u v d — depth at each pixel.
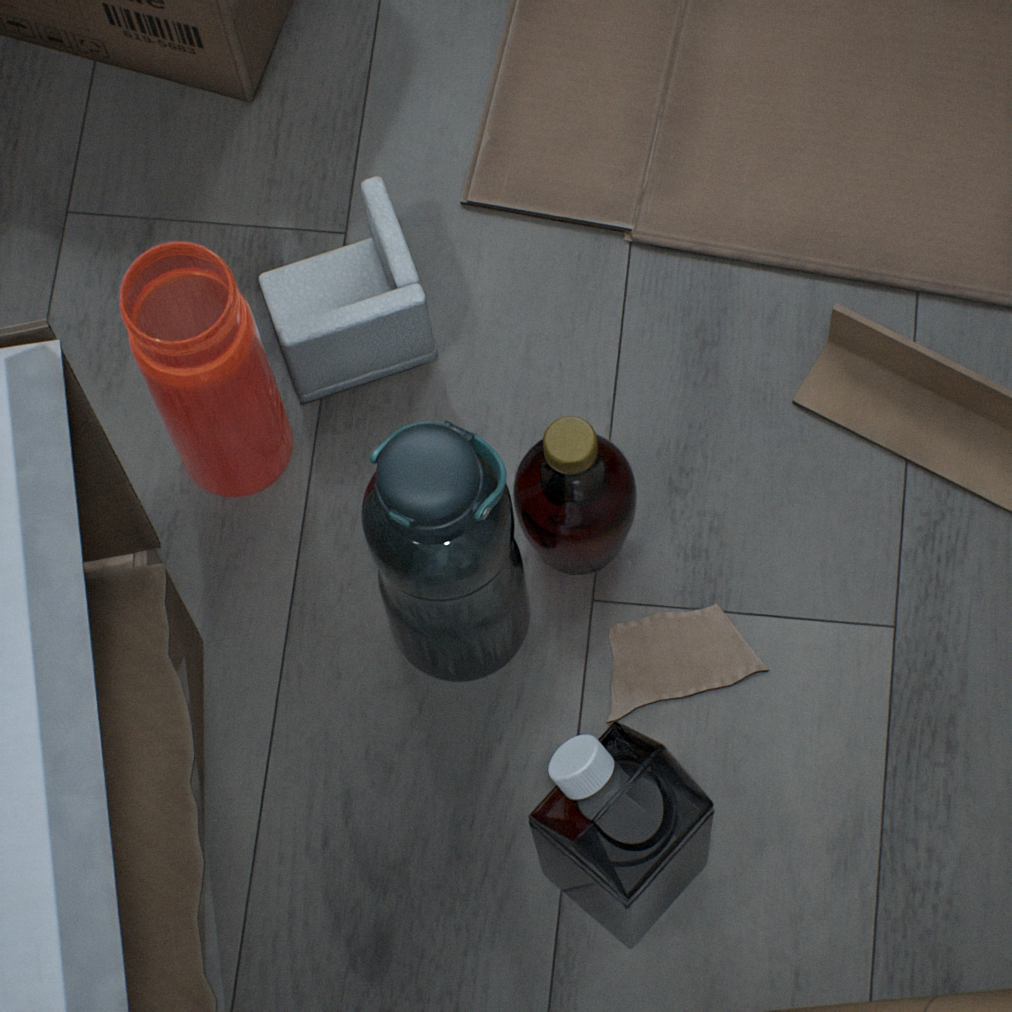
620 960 1.568
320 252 1.736
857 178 1.724
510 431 1.686
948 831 1.584
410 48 1.784
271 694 1.635
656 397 1.689
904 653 1.623
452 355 1.706
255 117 1.773
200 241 1.744
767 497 1.662
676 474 1.670
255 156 1.763
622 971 1.566
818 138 1.736
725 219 1.720
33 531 1.151
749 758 1.605
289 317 1.706
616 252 1.725
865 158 1.729
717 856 1.586
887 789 1.594
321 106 1.773
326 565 1.662
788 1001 1.555
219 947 1.584
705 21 1.769
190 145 1.768
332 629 1.648
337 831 1.604
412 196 1.746
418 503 1.398
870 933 1.566
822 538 1.651
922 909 1.569
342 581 1.658
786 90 1.749
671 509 1.662
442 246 1.733
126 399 1.708
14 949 1.088
